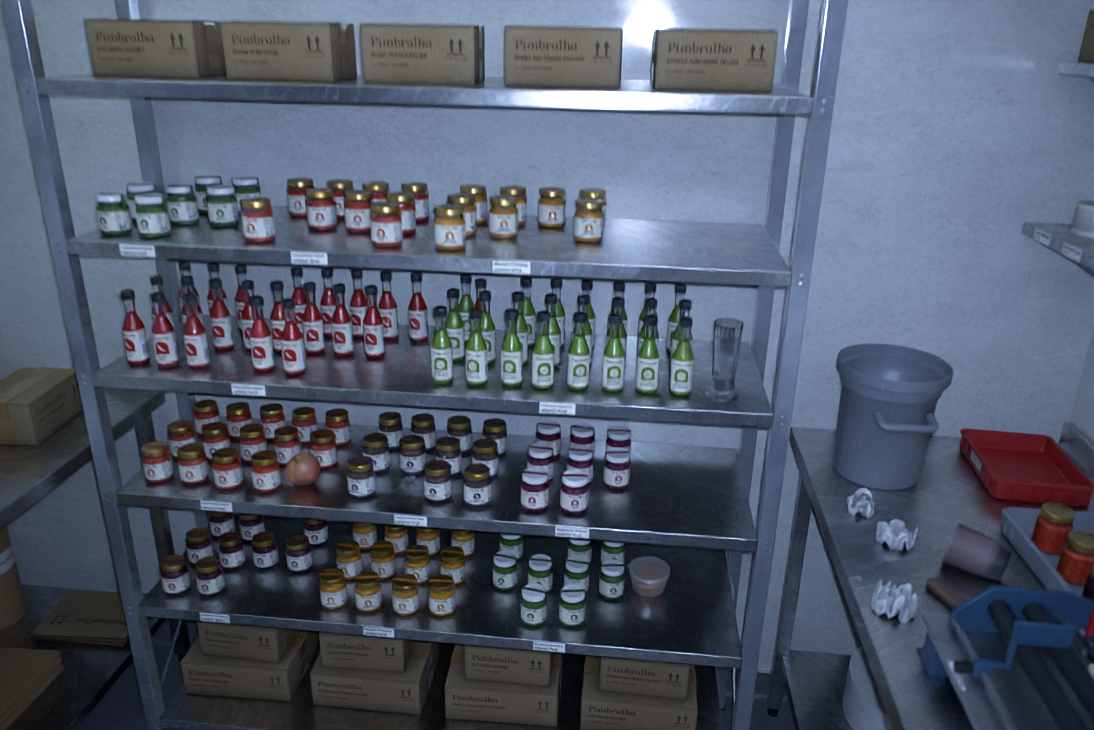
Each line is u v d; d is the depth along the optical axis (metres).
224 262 2.201
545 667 2.168
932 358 1.915
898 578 1.571
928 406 1.811
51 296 2.292
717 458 2.175
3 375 2.399
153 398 2.283
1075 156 1.888
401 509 1.919
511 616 2.068
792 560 2.244
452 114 2.002
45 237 2.231
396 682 2.207
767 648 2.454
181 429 2.095
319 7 1.947
